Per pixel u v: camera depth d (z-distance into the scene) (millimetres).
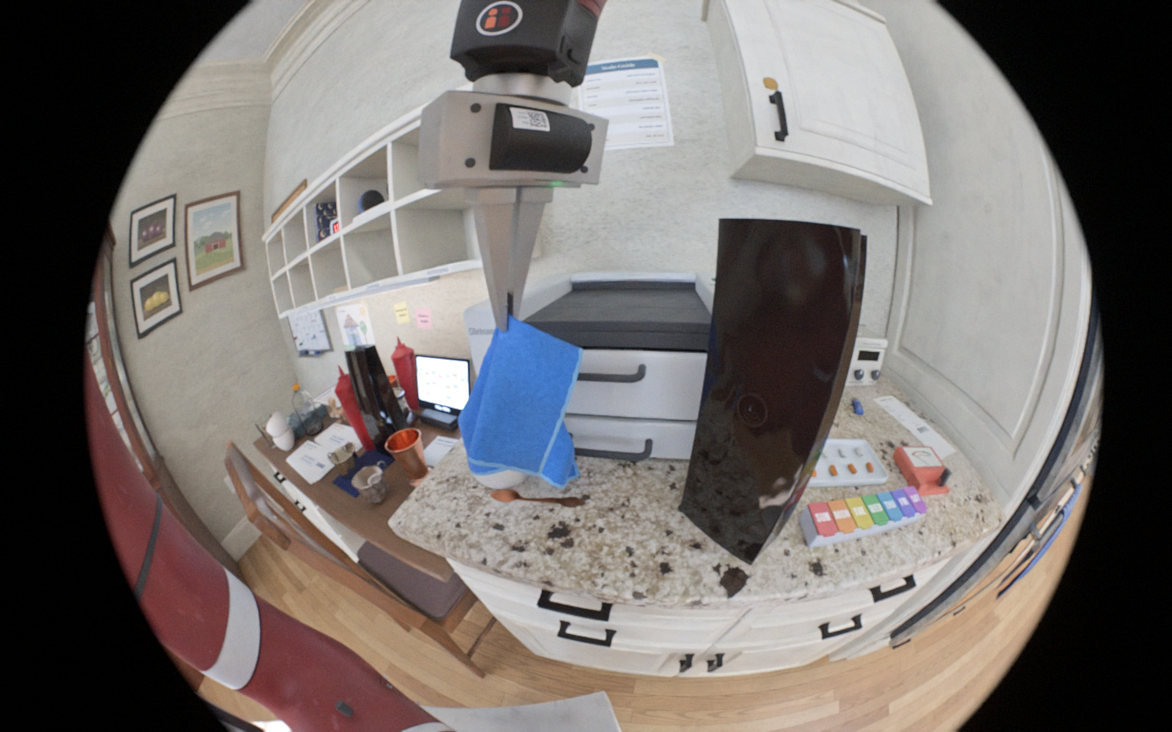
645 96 486
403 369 775
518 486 340
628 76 464
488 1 52
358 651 557
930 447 245
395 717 73
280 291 730
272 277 668
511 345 243
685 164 551
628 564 238
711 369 217
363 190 545
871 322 578
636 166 579
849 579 164
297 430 670
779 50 223
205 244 490
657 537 263
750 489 203
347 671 93
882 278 518
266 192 792
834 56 179
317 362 1207
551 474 286
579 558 248
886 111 197
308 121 578
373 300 917
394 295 884
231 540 623
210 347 672
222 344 762
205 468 579
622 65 450
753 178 507
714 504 240
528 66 103
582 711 262
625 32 392
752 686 502
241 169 544
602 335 321
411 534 265
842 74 197
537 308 440
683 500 280
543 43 77
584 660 558
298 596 660
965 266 230
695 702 503
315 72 426
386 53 437
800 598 176
